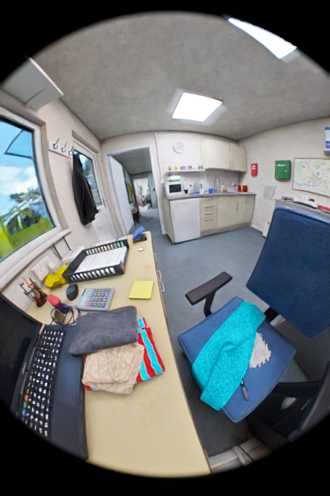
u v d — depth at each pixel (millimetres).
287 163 917
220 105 698
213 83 351
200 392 290
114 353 137
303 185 843
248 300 841
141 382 108
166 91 517
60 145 439
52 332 152
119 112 741
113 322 205
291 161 872
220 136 1664
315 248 154
